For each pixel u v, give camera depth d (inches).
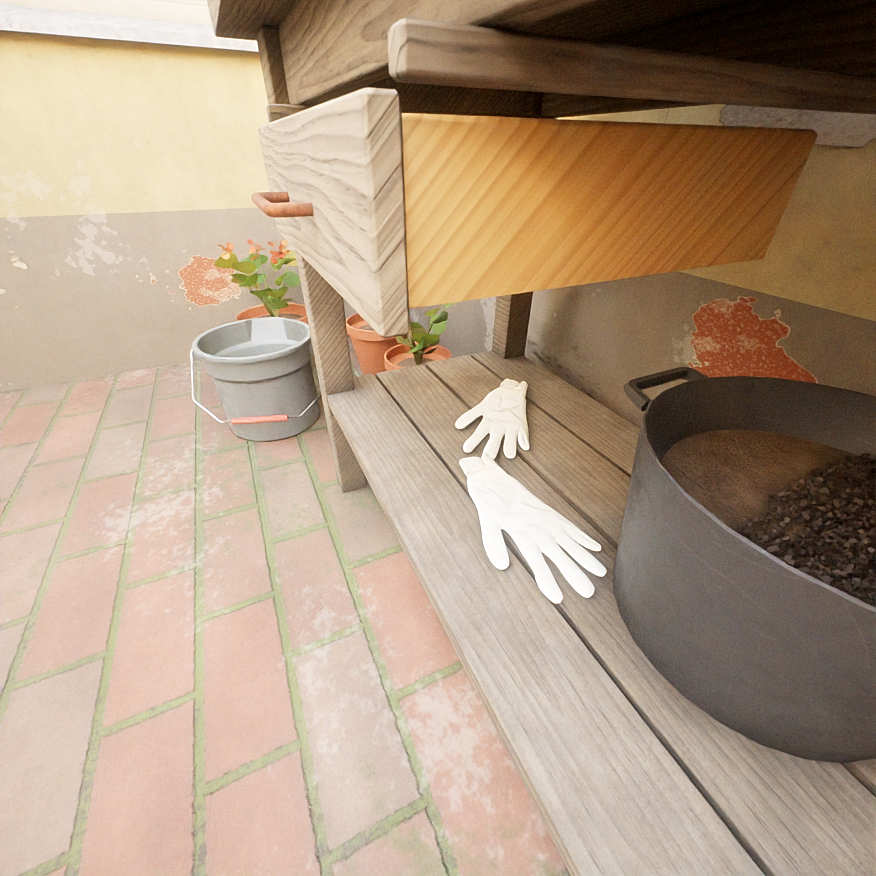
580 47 7.90
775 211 14.48
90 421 48.01
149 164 48.29
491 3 6.83
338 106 8.43
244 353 47.62
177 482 39.28
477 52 7.24
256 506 36.69
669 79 9.01
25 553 32.32
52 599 29.03
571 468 24.73
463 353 56.55
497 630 16.35
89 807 19.87
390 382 33.94
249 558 32.02
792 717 11.65
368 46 11.44
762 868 11.21
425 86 24.60
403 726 22.72
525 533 20.00
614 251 12.37
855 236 18.71
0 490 38.26
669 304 27.63
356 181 8.58
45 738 22.19
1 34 39.18
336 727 22.67
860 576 11.44
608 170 10.85
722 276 24.21
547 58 7.76
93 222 48.90
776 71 10.07
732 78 9.65
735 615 11.03
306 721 22.90
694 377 17.99
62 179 45.95
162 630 27.20
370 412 29.90
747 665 11.57
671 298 27.40
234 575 30.73
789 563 11.50
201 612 28.27
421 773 21.01
